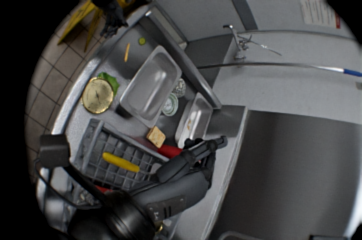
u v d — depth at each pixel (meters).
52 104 0.794
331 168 0.563
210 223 0.721
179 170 0.152
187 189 0.150
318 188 0.562
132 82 0.462
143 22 0.480
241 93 0.991
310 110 0.731
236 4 0.992
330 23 0.716
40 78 0.646
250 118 0.885
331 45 0.790
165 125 0.693
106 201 0.108
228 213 0.716
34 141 0.672
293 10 0.822
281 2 0.807
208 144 0.177
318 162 0.610
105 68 0.428
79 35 0.836
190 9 1.176
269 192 0.673
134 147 0.553
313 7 0.686
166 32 0.540
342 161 0.541
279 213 0.606
